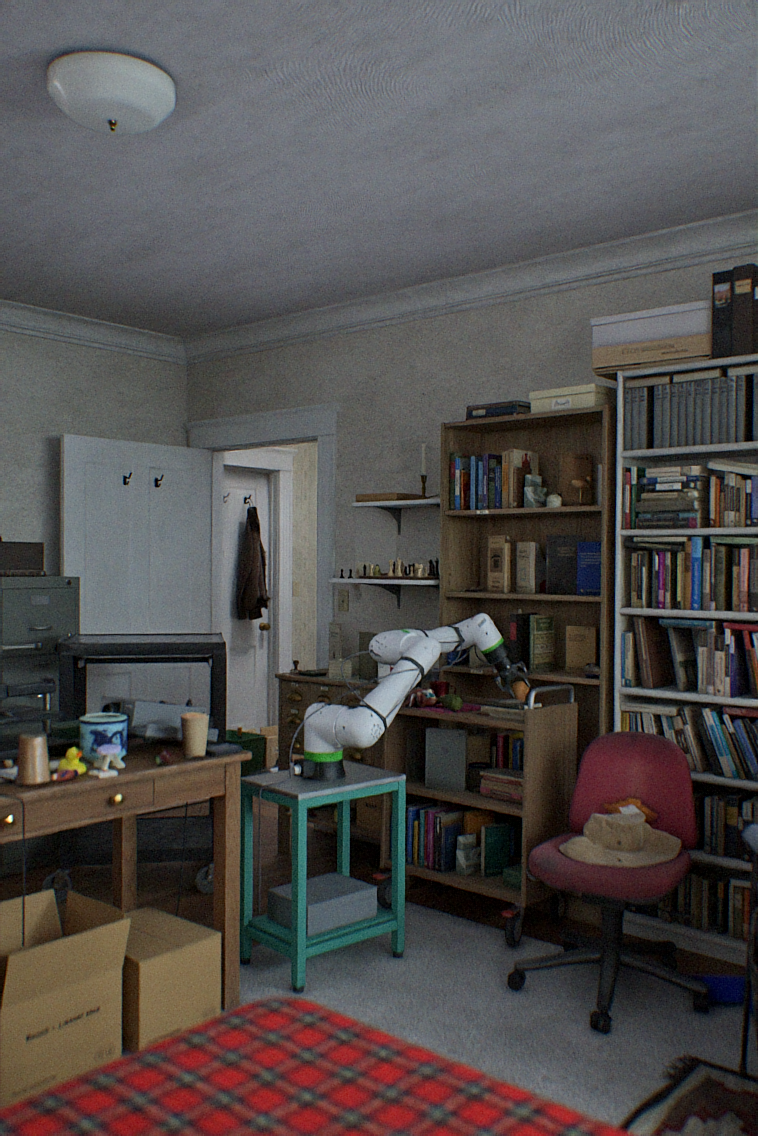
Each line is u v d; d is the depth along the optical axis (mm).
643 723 3754
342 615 5164
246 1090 1547
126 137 3062
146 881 4390
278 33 2455
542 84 2706
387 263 4329
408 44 2502
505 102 2813
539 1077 2728
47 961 2608
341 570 4680
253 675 7205
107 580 5364
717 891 3607
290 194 3526
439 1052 2863
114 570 5394
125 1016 2870
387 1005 3164
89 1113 1480
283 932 3374
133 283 4668
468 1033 2980
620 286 4127
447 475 4366
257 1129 1440
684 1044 2922
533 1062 2809
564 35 2455
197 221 3812
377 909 3603
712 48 2513
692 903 3664
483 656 4328
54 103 2839
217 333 5611
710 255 3864
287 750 4789
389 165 3263
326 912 3387
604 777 3516
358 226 3856
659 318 3720
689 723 3661
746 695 3591
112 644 4119
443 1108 1499
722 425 3550
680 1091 2648
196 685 5785
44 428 5286
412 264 4341
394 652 3650
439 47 2516
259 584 7014
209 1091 1543
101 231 3936
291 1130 1439
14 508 5166
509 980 3282
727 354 3531
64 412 5373
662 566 3695
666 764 3414
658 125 2954
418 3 2319
